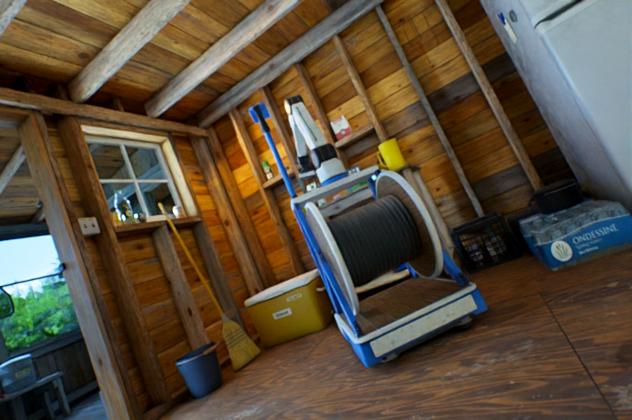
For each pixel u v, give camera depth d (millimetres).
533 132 2462
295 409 1337
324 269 1575
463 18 2611
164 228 2599
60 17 1906
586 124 1635
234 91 3283
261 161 3426
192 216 2900
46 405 3522
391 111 2871
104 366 1929
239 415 1518
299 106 2144
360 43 2950
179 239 2602
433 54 2711
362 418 1070
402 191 1532
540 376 904
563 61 1593
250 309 2630
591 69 1543
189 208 2996
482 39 2564
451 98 2674
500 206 2574
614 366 823
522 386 895
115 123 2629
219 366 2148
